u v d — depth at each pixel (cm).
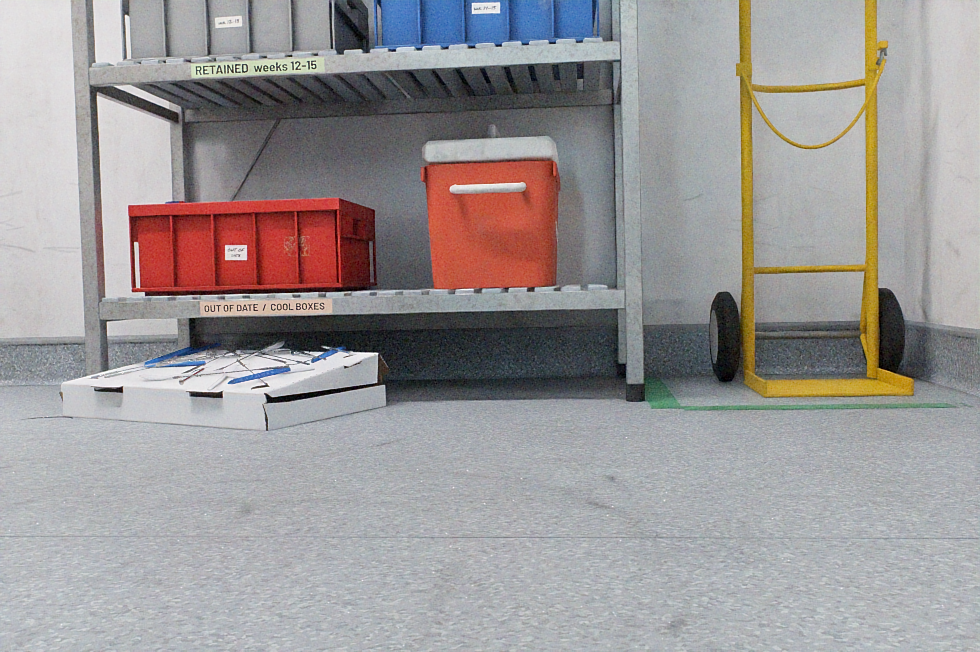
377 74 181.5
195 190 215.7
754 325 184.4
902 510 85.6
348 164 211.9
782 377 196.8
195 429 145.2
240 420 143.9
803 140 201.9
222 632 59.6
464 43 169.7
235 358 173.2
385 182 211.2
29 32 217.9
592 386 189.2
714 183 204.2
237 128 214.0
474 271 173.4
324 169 212.5
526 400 169.9
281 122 213.0
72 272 219.4
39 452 128.0
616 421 142.6
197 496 98.6
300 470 111.0
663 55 204.0
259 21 174.6
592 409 156.2
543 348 209.2
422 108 206.9
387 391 189.5
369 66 166.2
